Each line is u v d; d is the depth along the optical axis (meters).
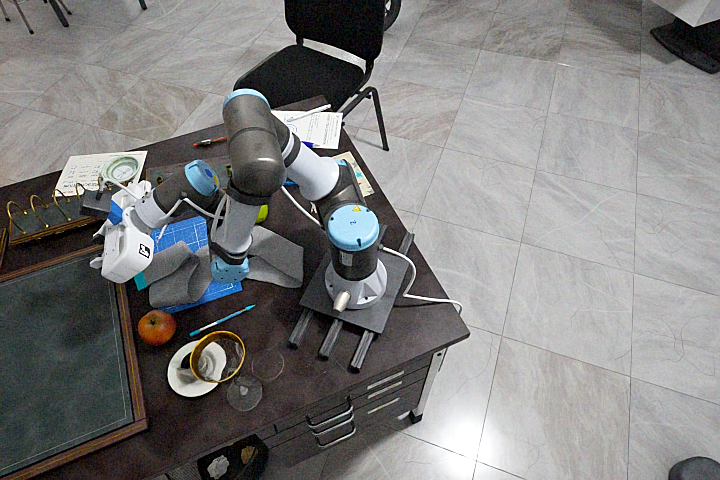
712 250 1.906
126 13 3.094
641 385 1.588
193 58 2.775
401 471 1.446
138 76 2.679
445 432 1.511
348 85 1.833
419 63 2.703
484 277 1.850
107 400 0.835
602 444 1.481
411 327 0.924
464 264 1.888
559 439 1.492
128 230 0.771
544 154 2.248
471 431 1.511
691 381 1.593
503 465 1.451
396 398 1.179
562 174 2.169
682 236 1.950
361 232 0.777
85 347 0.896
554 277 1.844
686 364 1.629
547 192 2.106
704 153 2.232
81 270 0.999
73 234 1.077
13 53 2.841
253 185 0.638
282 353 0.898
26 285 0.980
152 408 0.841
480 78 2.609
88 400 0.836
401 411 1.325
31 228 1.041
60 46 2.877
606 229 1.978
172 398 0.851
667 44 2.726
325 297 0.937
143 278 0.999
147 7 3.134
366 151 2.283
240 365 0.690
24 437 0.801
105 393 0.843
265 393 0.853
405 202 2.086
